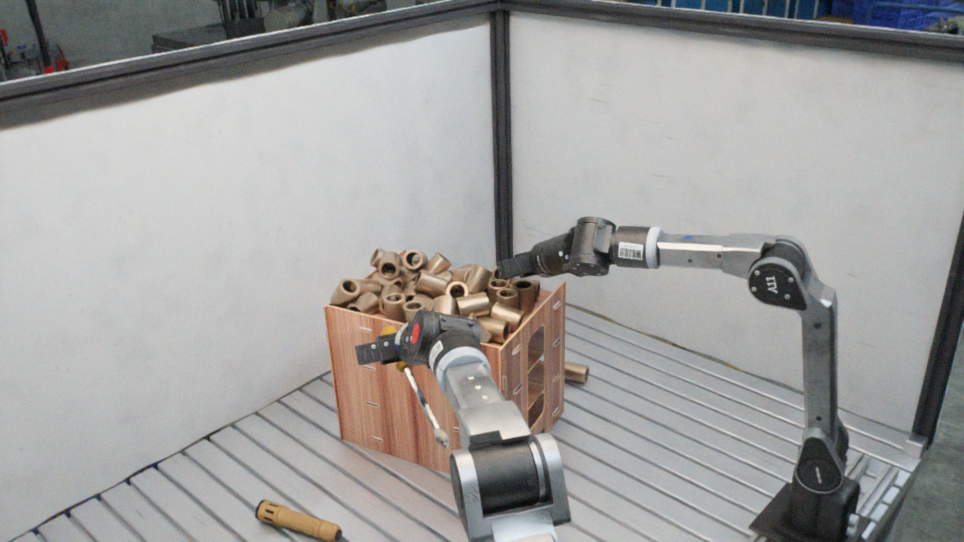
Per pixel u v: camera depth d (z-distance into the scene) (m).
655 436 1.459
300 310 1.582
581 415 1.520
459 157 1.787
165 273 1.351
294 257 1.537
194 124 1.310
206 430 1.498
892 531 1.464
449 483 1.365
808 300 1.049
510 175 1.873
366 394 1.400
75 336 1.266
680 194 1.601
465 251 1.888
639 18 1.495
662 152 1.594
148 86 1.243
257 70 1.371
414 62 1.616
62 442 1.300
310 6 4.169
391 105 1.599
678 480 1.355
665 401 1.551
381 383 1.372
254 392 1.545
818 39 1.291
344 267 1.625
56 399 1.272
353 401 1.423
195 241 1.372
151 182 1.290
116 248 1.274
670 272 1.682
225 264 1.423
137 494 1.363
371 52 1.531
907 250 1.341
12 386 1.220
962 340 3.246
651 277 1.714
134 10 5.195
